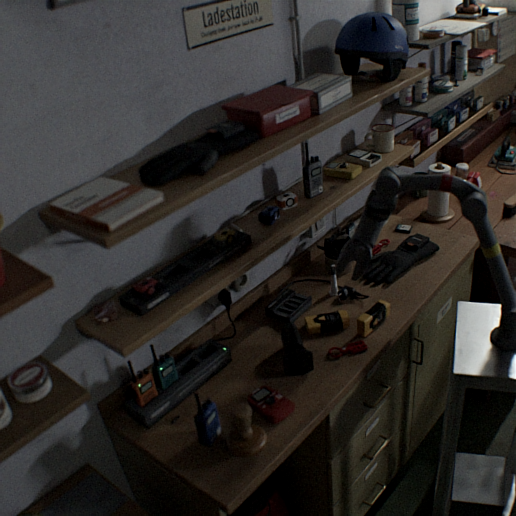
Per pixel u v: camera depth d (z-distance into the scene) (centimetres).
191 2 138.9
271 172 181.8
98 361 147.3
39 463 139.8
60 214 119.1
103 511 136.7
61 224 117.1
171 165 128.7
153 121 140.8
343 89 164.5
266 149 138.4
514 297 152.0
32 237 123.3
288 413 146.5
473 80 246.6
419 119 252.8
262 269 191.7
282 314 179.8
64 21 114.5
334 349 166.3
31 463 137.8
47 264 128.1
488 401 257.4
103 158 132.4
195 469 134.7
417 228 222.4
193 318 171.8
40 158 119.7
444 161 280.4
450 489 203.1
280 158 183.4
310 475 175.7
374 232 155.1
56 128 120.7
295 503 191.4
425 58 242.9
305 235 204.3
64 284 133.1
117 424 149.8
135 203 115.3
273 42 166.2
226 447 139.9
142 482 157.3
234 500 126.2
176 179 128.3
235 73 157.9
